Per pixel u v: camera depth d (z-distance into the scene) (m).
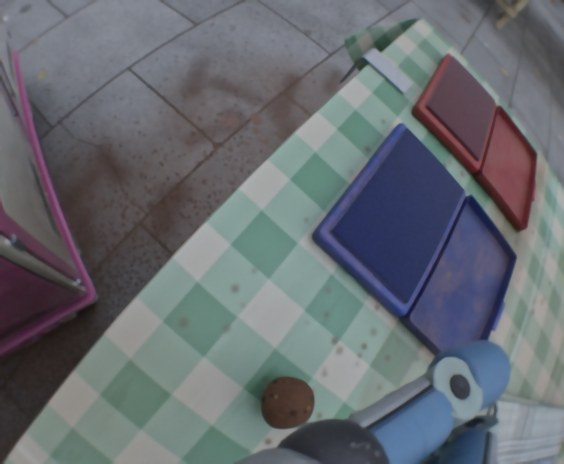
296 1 1.258
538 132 1.655
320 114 0.211
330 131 0.210
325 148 0.206
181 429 0.143
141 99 0.946
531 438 0.182
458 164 0.241
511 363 0.214
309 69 1.161
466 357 0.062
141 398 0.142
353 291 0.188
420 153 0.212
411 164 0.207
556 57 2.446
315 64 1.177
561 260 0.269
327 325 0.178
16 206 0.318
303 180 0.195
